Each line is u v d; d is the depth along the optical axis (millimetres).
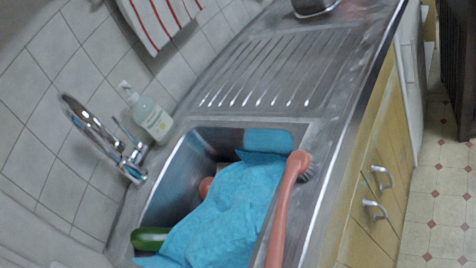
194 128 462
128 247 292
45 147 138
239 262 350
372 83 518
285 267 288
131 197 359
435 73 1847
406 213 1258
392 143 818
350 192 500
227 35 667
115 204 335
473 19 841
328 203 363
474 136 1497
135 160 356
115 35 289
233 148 515
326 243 401
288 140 452
